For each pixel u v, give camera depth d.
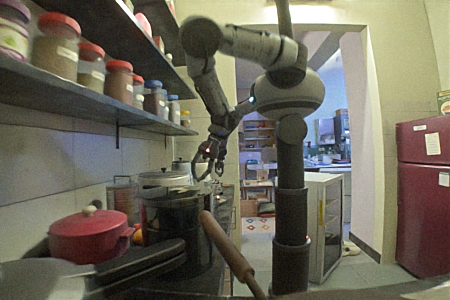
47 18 0.345
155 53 0.815
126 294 0.327
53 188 0.509
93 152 0.700
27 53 0.428
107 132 0.792
